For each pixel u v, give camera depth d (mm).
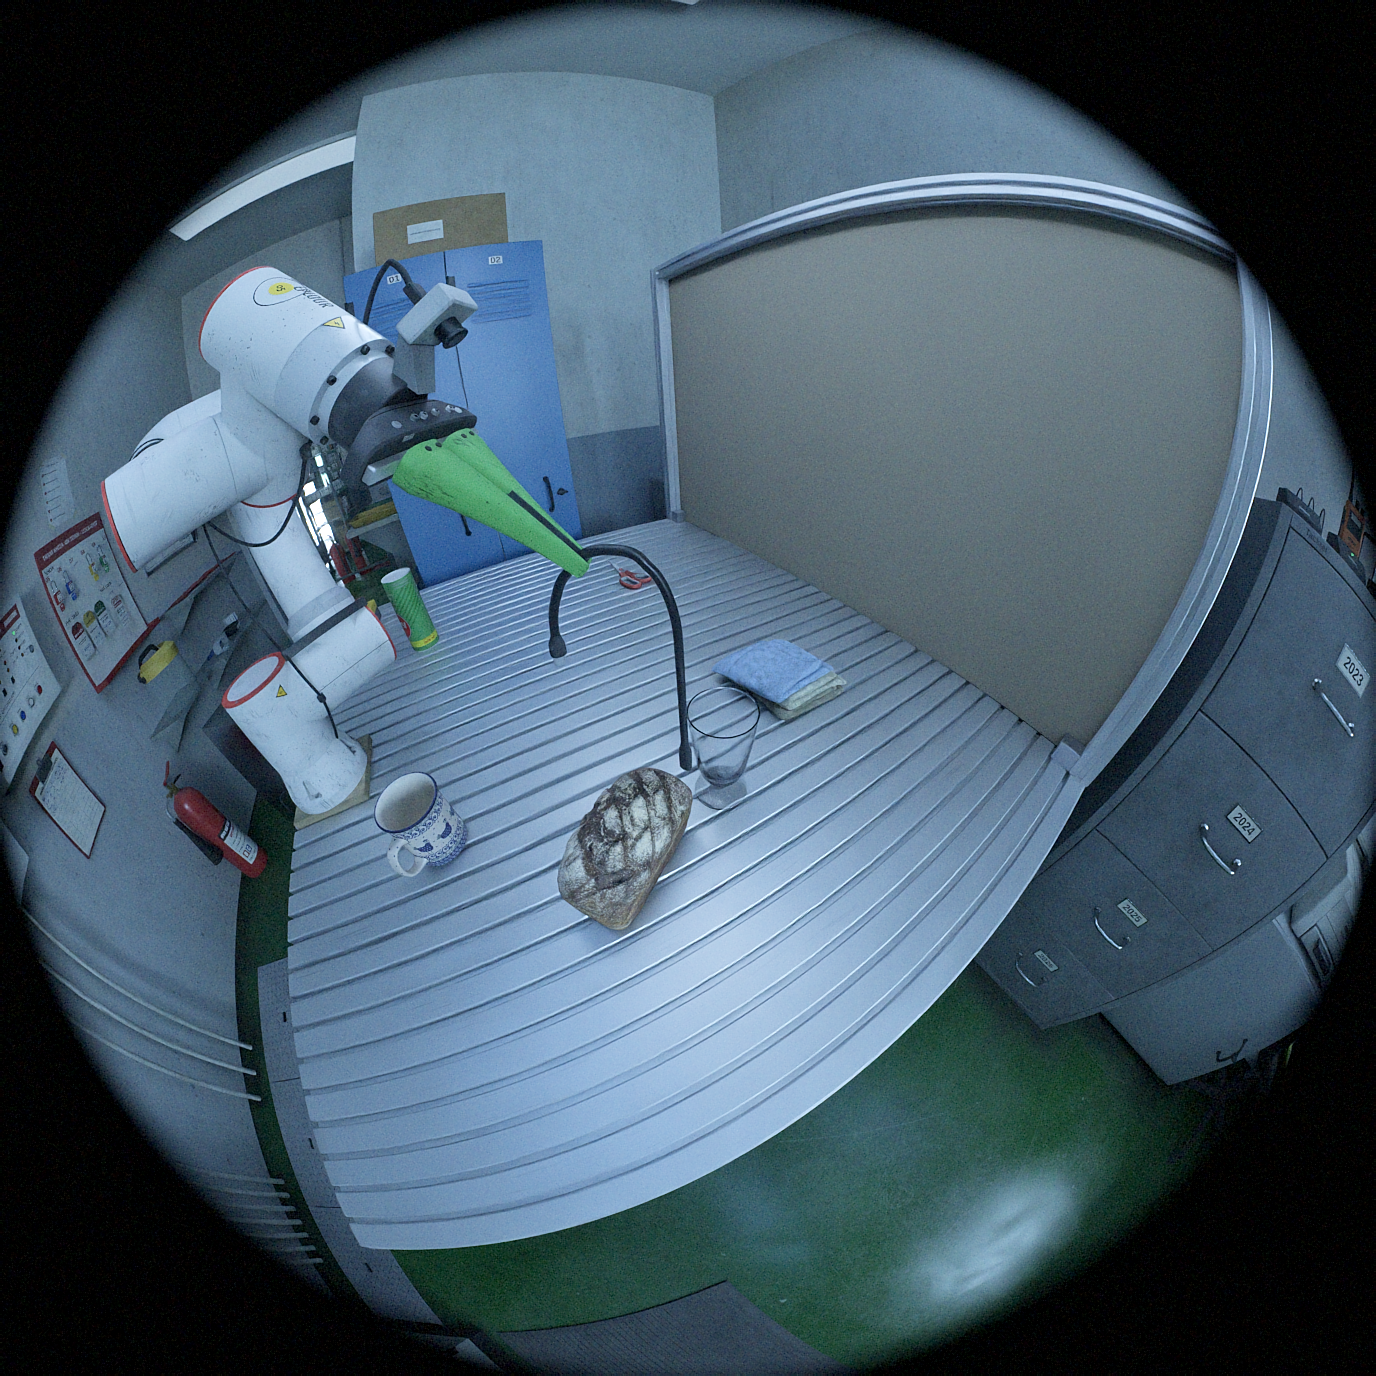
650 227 1060
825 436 699
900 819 454
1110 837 500
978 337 363
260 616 1862
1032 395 348
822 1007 315
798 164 700
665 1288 291
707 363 877
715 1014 310
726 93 524
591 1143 217
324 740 449
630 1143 219
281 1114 429
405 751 567
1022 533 459
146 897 477
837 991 325
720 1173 566
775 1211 471
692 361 920
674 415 1101
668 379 1025
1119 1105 374
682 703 346
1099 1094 444
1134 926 448
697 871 423
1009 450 420
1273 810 186
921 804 467
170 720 811
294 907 352
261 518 339
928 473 554
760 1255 369
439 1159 179
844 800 482
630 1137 223
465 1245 109
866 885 396
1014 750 517
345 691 470
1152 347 166
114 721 537
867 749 542
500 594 965
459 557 1201
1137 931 440
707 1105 246
